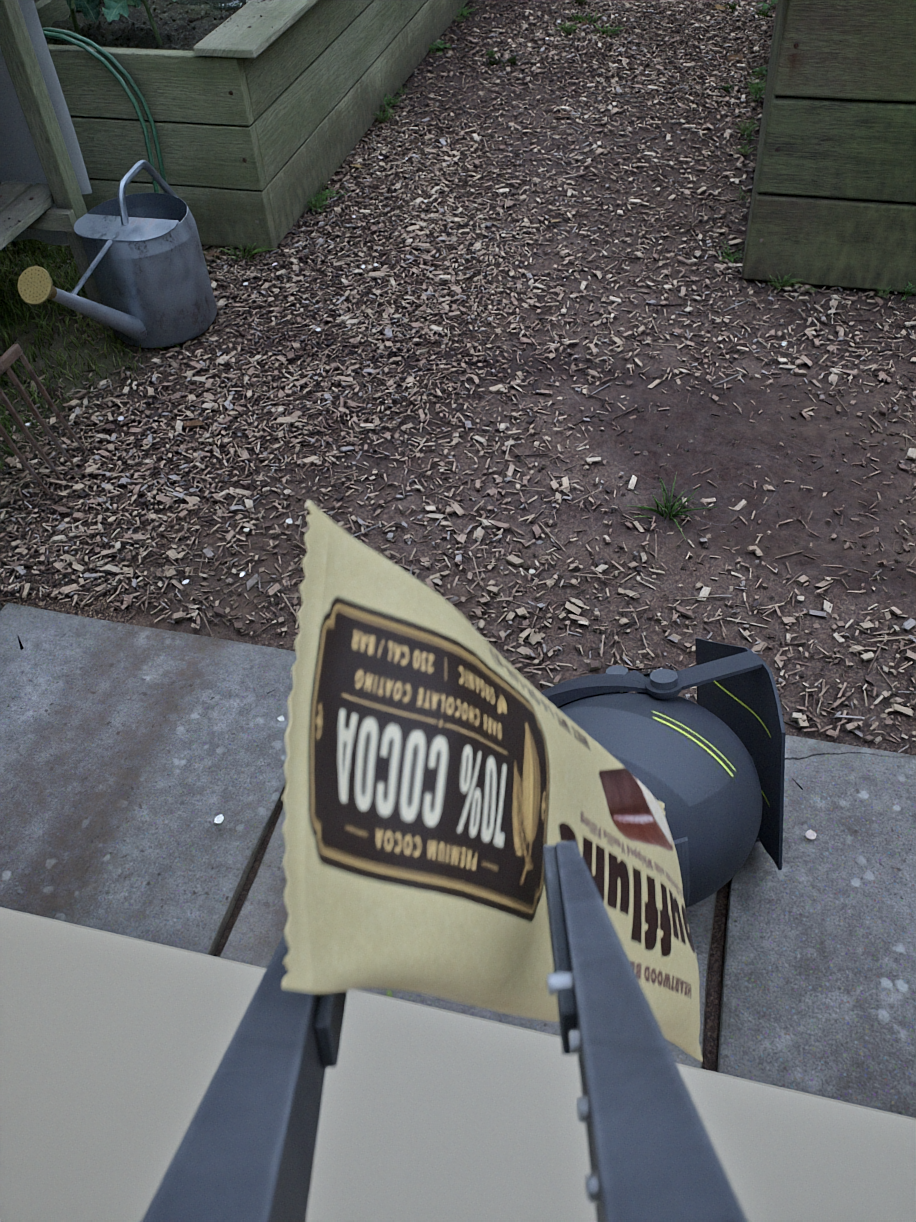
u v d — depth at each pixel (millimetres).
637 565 1695
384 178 2780
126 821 1387
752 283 2324
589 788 183
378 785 134
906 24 1881
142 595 1704
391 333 2227
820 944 1227
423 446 1944
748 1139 415
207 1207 98
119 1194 411
